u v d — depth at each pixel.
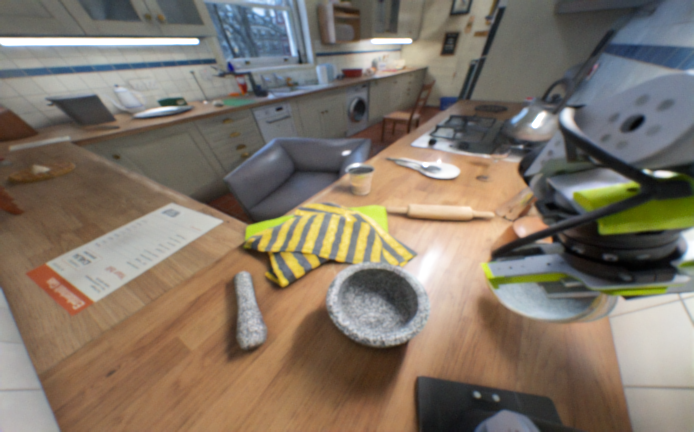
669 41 0.579
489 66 1.444
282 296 0.371
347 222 0.449
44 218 0.582
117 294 0.386
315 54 2.836
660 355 0.241
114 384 0.279
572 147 0.143
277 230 0.452
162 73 1.740
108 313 0.357
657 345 0.249
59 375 0.289
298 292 0.376
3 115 1.126
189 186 1.758
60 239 0.511
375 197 0.608
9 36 1.051
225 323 0.337
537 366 0.279
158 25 1.398
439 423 0.230
